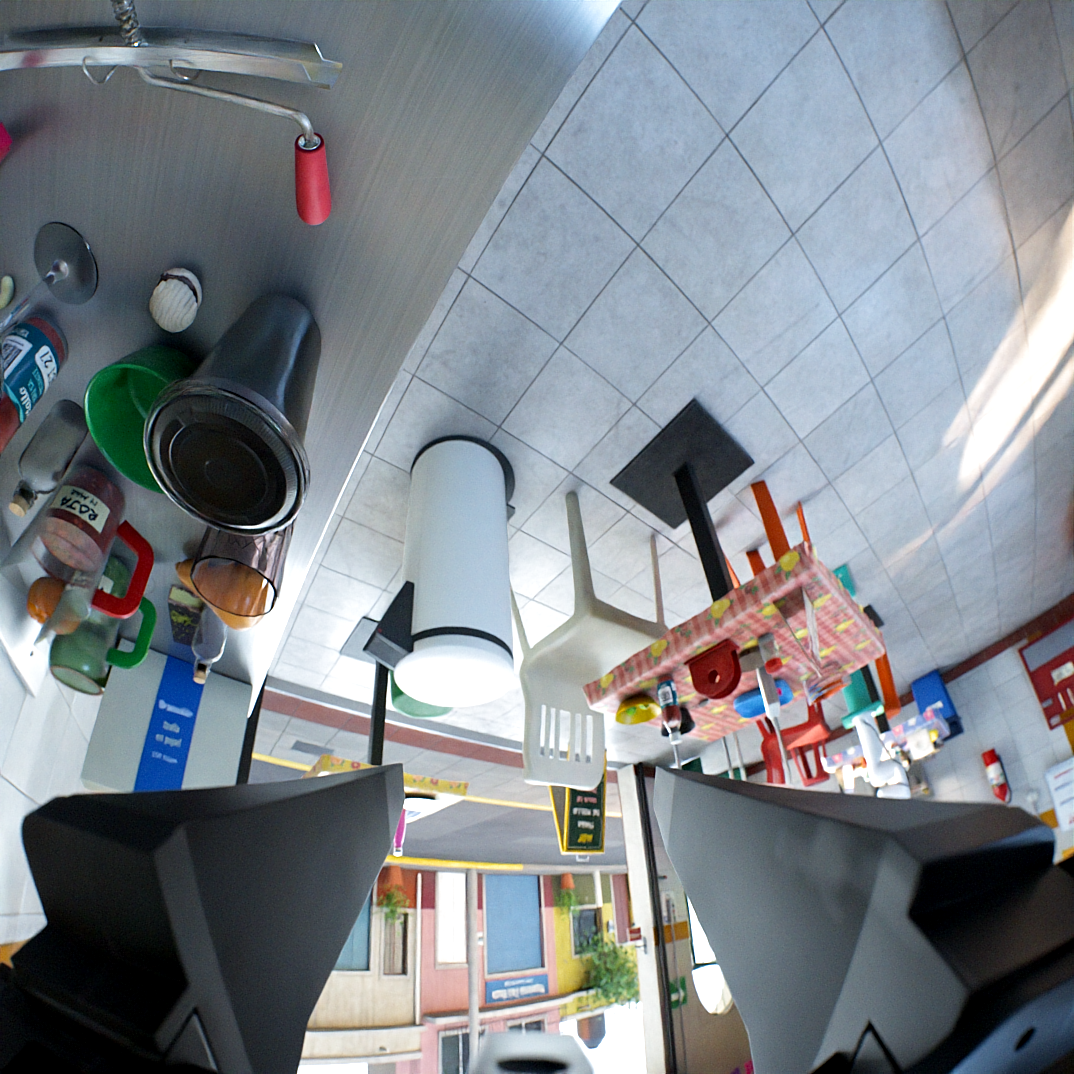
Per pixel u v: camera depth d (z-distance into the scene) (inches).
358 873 3.54
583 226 40.77
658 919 147.08
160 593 21.20
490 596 49.54
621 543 77.33
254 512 10.33
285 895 2.59
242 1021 2.07
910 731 76.93
